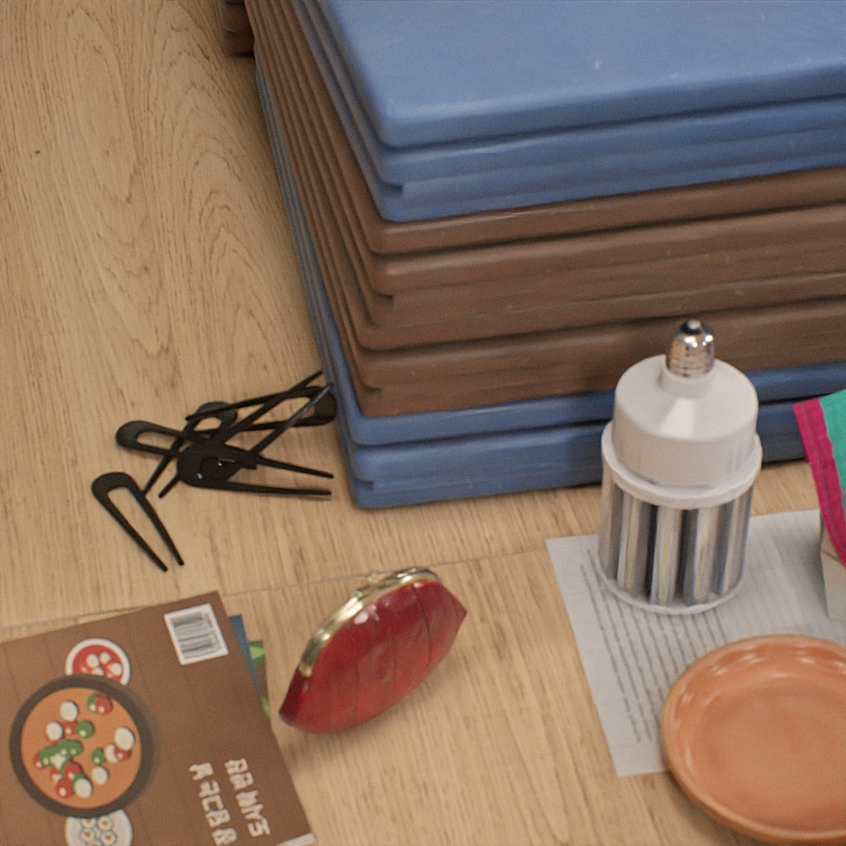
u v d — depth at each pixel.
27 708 1.235
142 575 1.352
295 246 1.626
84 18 1.955
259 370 1.524
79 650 1.273
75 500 1.410
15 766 1.199
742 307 1.364
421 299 1.283
